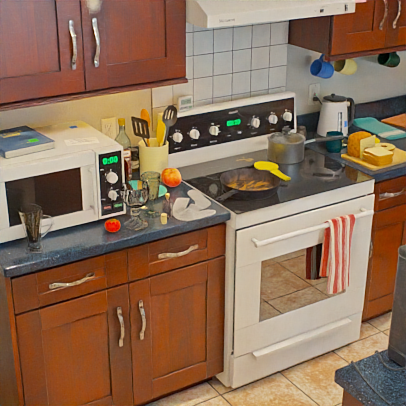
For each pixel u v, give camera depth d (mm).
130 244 2880
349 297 3620
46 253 2740
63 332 2901
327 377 3576
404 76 4310
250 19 3051
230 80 3669
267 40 3703
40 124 3232
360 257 3561
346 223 3323
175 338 3219
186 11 3063
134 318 3052
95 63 2904
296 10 3157
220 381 3543
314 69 3781
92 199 2923
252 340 3364
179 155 3527
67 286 2832
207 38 3518
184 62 3123
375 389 2028
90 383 3058
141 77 3041
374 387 2036
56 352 2916
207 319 3268
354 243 3504
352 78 4101
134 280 3001
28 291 2746
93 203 2886
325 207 3325
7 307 2734
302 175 3459
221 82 3645
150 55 3040
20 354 2821
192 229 3080
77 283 2820
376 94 4240
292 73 3868
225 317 3327
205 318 3272
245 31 3617
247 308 3278
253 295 3270
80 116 3319
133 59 3005
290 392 3471
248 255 3172
